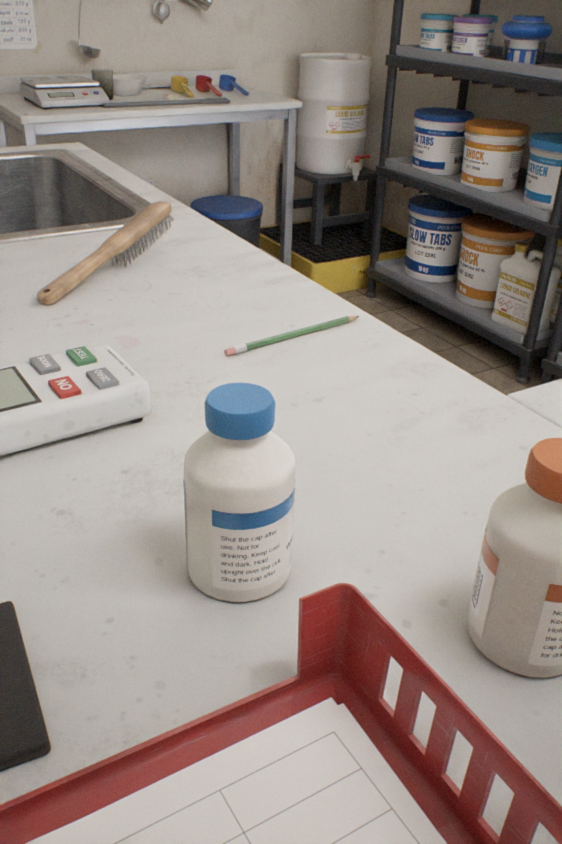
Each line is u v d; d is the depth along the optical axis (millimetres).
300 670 401
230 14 3243
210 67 3302
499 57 2896
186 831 332
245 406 422
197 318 845
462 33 2667
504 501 410
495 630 420
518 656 416
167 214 1026
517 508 398
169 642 438
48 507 544
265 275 971
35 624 447
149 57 3158
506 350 2951
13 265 976
